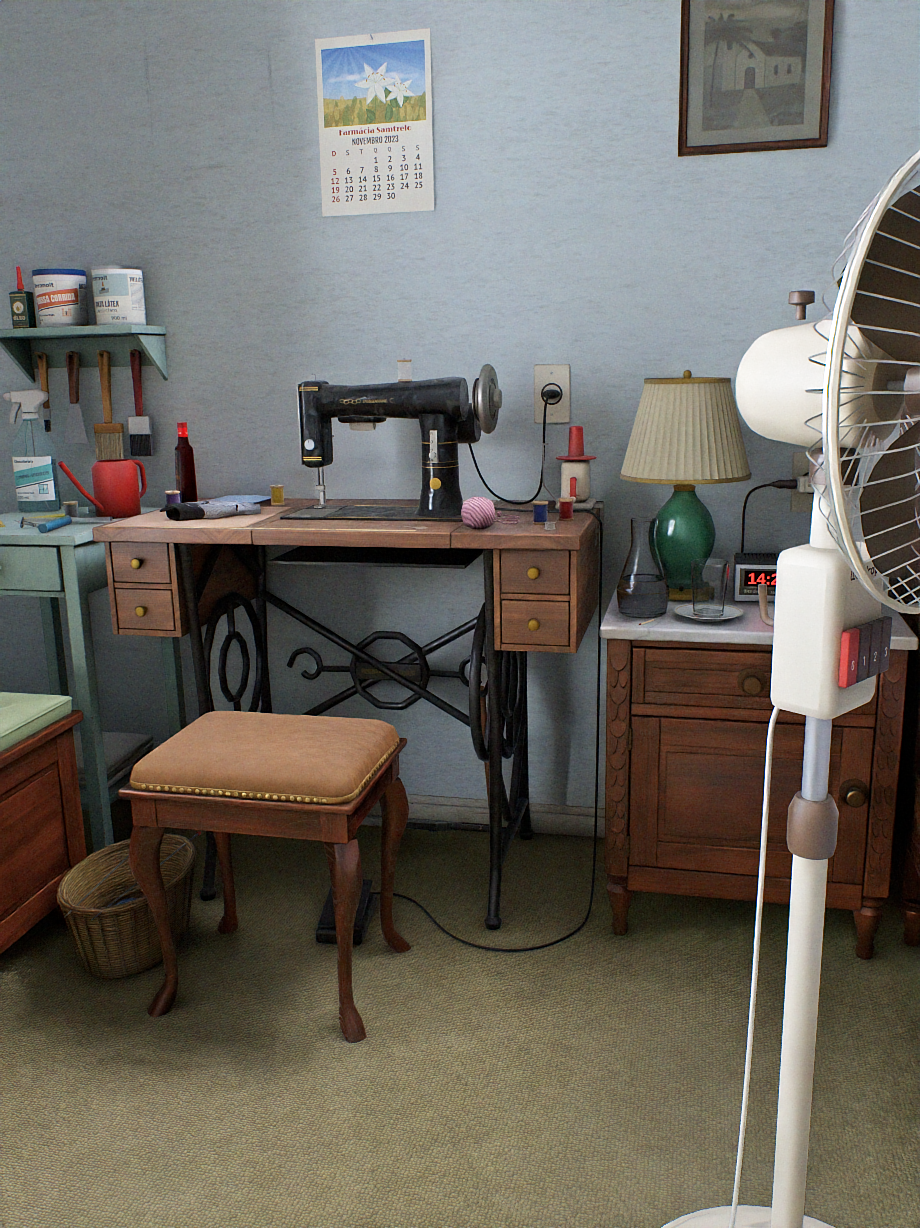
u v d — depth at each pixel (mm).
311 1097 1530
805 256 1991
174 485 2395
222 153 2197
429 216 2131
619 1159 1398
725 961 1854
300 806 1573
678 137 1983
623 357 2109
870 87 1902
